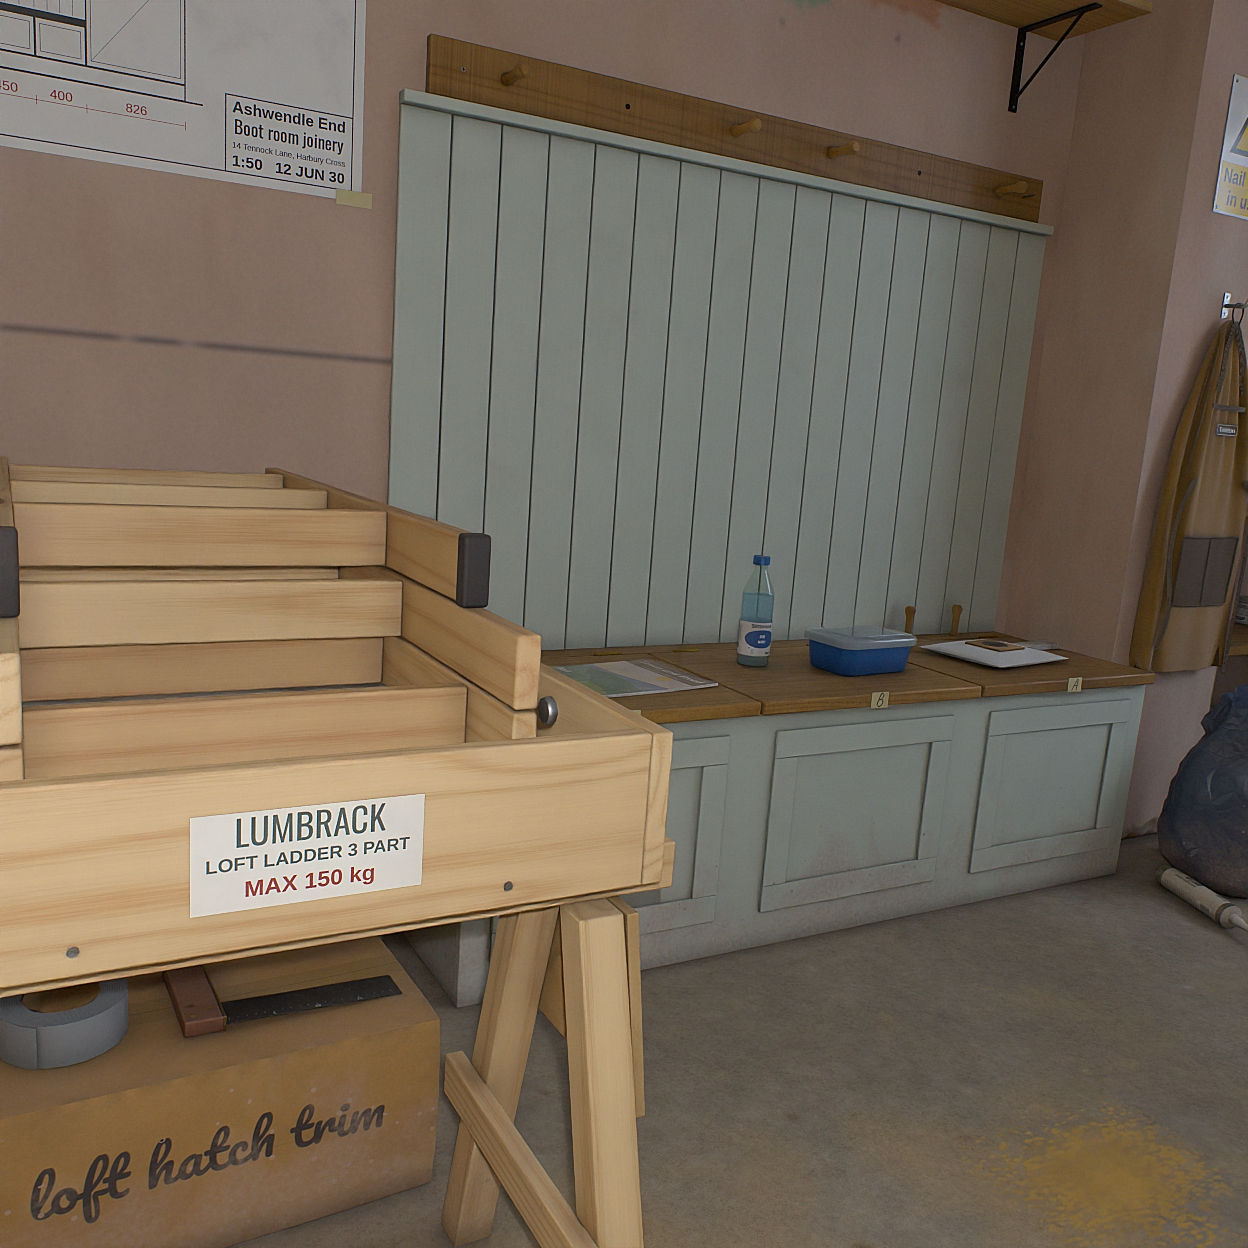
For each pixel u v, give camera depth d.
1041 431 2.714
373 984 1.369
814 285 2.333
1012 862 2.318
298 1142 1.248
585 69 2.016
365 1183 1.302
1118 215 2.511
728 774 1.918
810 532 2.455
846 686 2.061
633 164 2.084
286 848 0.763
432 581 1.057
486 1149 1.096
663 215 2.134
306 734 0.920
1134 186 2.474
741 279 2.245
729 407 2.291
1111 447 2.544
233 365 1.827
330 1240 1.247
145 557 1.067
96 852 0.704
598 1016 0.949
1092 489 2.592
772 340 2.309
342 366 1.912
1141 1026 1.843
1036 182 2.561
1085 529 2.612
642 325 2.158
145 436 1.785
